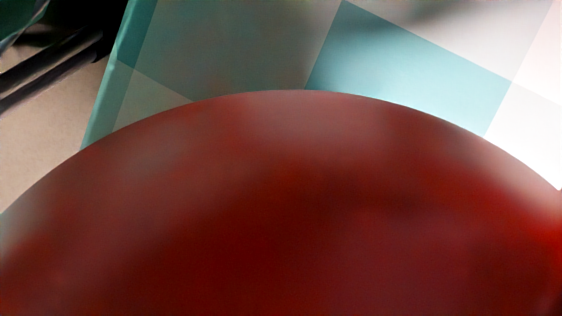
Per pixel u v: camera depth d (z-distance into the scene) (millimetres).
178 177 98
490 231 96
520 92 179
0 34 711
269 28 192
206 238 93
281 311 90
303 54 191
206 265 92
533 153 181
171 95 203
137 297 92
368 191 96
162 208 95
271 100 113
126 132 114
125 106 208
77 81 1115
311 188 95
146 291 92
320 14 188
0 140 1172
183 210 95
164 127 110
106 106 210
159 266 93
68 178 108
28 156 1164
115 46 212
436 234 94
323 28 188
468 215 96
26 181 1174
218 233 93
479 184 100
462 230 95
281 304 91
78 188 104
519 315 94
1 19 699
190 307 91
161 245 93
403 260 93
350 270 92
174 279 92
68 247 96
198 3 196
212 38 197
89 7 1086
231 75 197
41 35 1116
